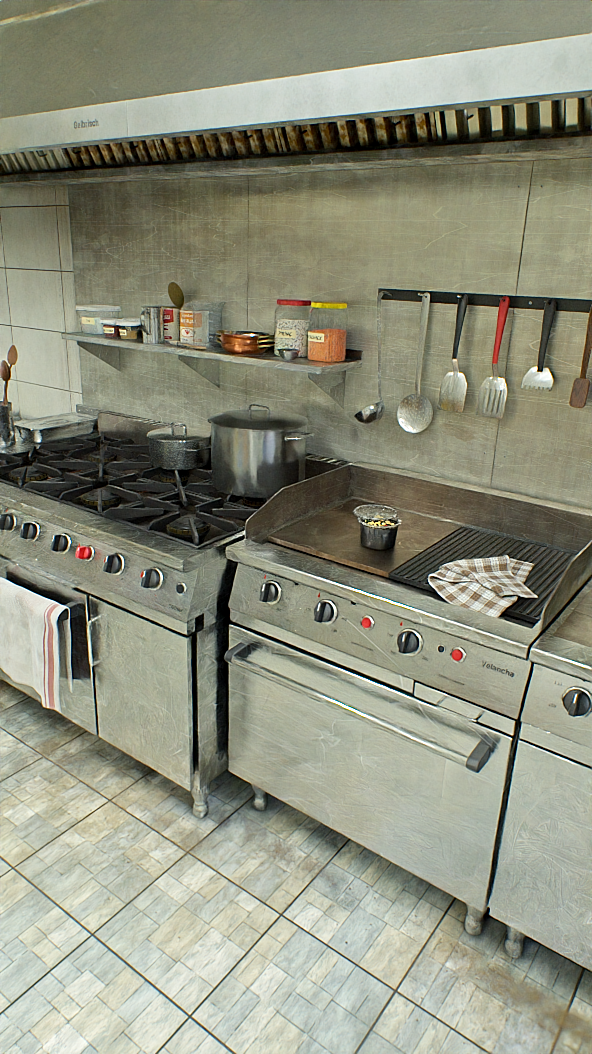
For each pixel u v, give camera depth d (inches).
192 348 93.67
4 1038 60.16
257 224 91.76
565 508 75.23
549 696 57.06
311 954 68.39
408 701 64.40
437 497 83.26
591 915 59.01
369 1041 60.90
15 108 74.52
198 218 97.19
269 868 77.92
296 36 56.84
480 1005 64.19
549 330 72.62
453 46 47.08
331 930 70.92
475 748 60.26
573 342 72.67
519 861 61.90
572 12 43.63
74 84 71.11
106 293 111.80
